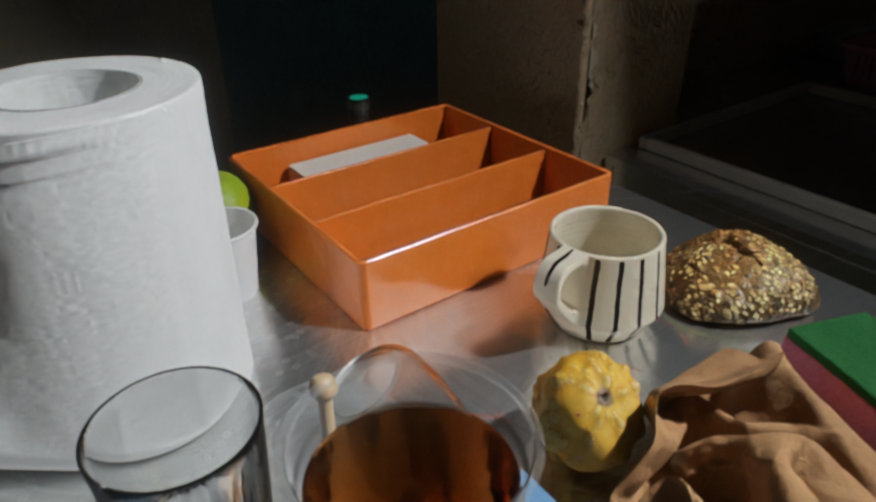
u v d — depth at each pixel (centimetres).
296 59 214.0
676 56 96.7
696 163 89.8
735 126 104.3
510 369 45.8
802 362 43.5
